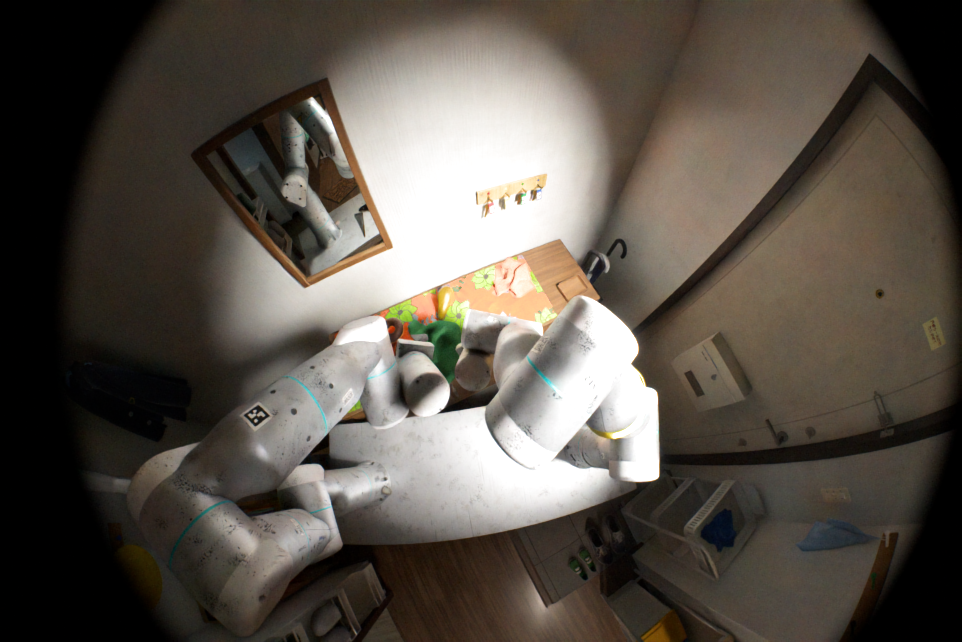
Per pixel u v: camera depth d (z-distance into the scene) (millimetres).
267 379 932
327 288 766
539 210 1004
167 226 286
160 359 453
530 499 752
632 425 315
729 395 870
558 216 1096
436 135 563
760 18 296
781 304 632
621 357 235
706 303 963
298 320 793
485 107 557
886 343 287
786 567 442
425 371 486
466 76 470
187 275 394
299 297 719
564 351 241
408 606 1043
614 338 231
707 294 944
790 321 610
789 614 280
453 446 815
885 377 291
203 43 138
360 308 941
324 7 229
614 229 1309
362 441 789
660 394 1454
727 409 974
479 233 952
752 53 376
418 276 977
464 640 969
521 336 372
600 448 575
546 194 943
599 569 1217
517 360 341
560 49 487
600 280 1607
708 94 569
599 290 1657
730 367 860
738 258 754
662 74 636
